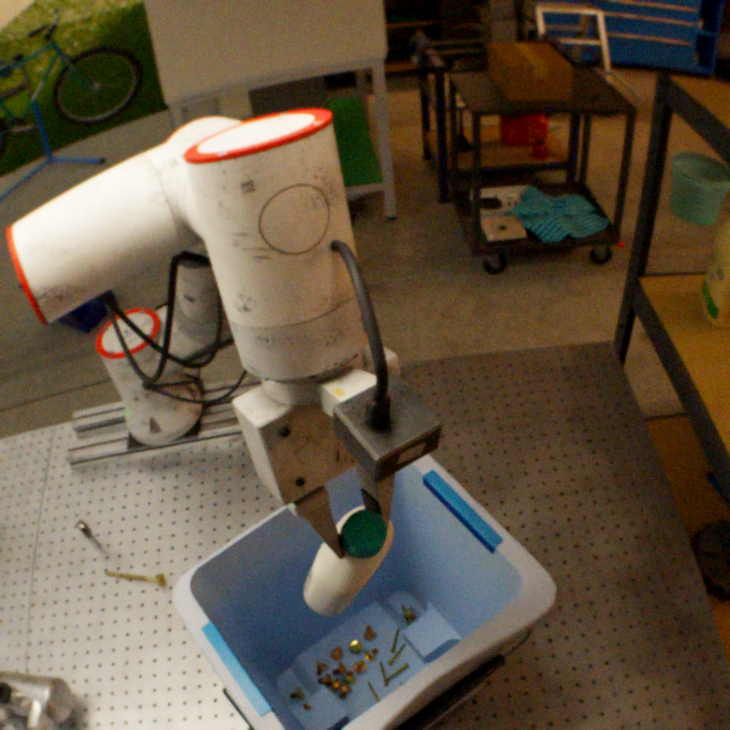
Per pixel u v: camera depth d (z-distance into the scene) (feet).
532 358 4.378
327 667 3.346
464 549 2.677
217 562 2.512
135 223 1.211
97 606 3.637
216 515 3.898
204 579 2.523
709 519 5.015
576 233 8.906
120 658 3.474
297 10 6.587
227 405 4.253
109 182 1.179
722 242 3.554
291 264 1.105
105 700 3.354
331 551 1.763
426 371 4.360
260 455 1.422
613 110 6.950
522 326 8.696
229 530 3.842
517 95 7.041
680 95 2.784
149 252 1.281
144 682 3.402
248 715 2.174
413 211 10.141
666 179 10.580
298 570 2.892
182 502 3.957
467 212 9.291
